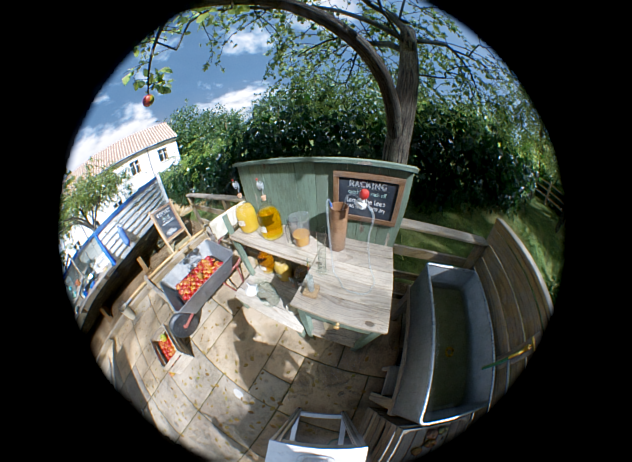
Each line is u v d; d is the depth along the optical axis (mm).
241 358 913
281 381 770
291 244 986
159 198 1826
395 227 805
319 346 1049
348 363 888
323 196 893
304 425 417
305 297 657
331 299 639
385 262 791
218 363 818
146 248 1645
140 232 1384
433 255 887
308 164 804
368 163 634
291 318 1036
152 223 1681
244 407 502
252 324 1226
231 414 402
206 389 544
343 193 816
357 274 746
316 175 828
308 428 390
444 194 2445
